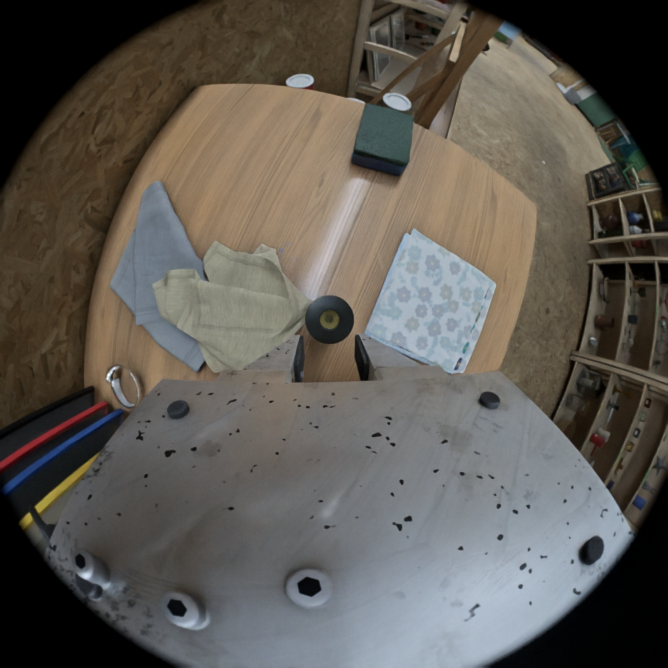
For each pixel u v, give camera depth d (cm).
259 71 28.6
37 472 6.7
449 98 46.8
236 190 23.5
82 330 24.1
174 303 23.3
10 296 7.4
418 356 26.8
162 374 26.3
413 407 5.4
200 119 20.9
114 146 14.7
